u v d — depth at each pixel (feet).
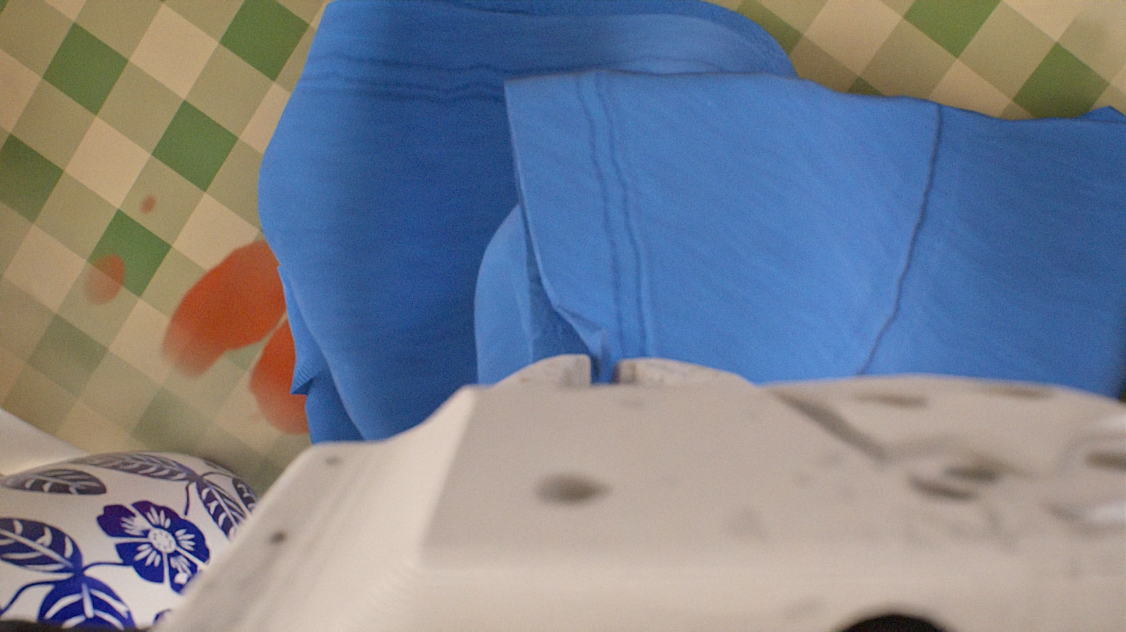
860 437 0.173
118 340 0.730
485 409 0.187
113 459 0.605
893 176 0.606
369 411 0.646
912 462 0.166
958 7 0.658
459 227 0.665
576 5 0.659
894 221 0.594
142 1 0.685
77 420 0.743
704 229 0.495
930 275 0.603
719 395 0.192
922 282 0.597
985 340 0.601
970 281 0.614
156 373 0.733
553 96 0.504
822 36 0.666
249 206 0.707
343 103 0.593
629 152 0.502
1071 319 0.601
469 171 0.662
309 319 0.628
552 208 0.479
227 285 0.716
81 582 0.451
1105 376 0.597
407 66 0.602
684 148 0.510
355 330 0.626
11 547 0.445
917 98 0.633
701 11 0.660
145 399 0.737
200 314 0.721
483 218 0.672
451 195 0.657
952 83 0.667
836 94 0.585
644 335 0.474
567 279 0.465
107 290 0.723
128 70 0.694
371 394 0.642
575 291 0.465
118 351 0.731
